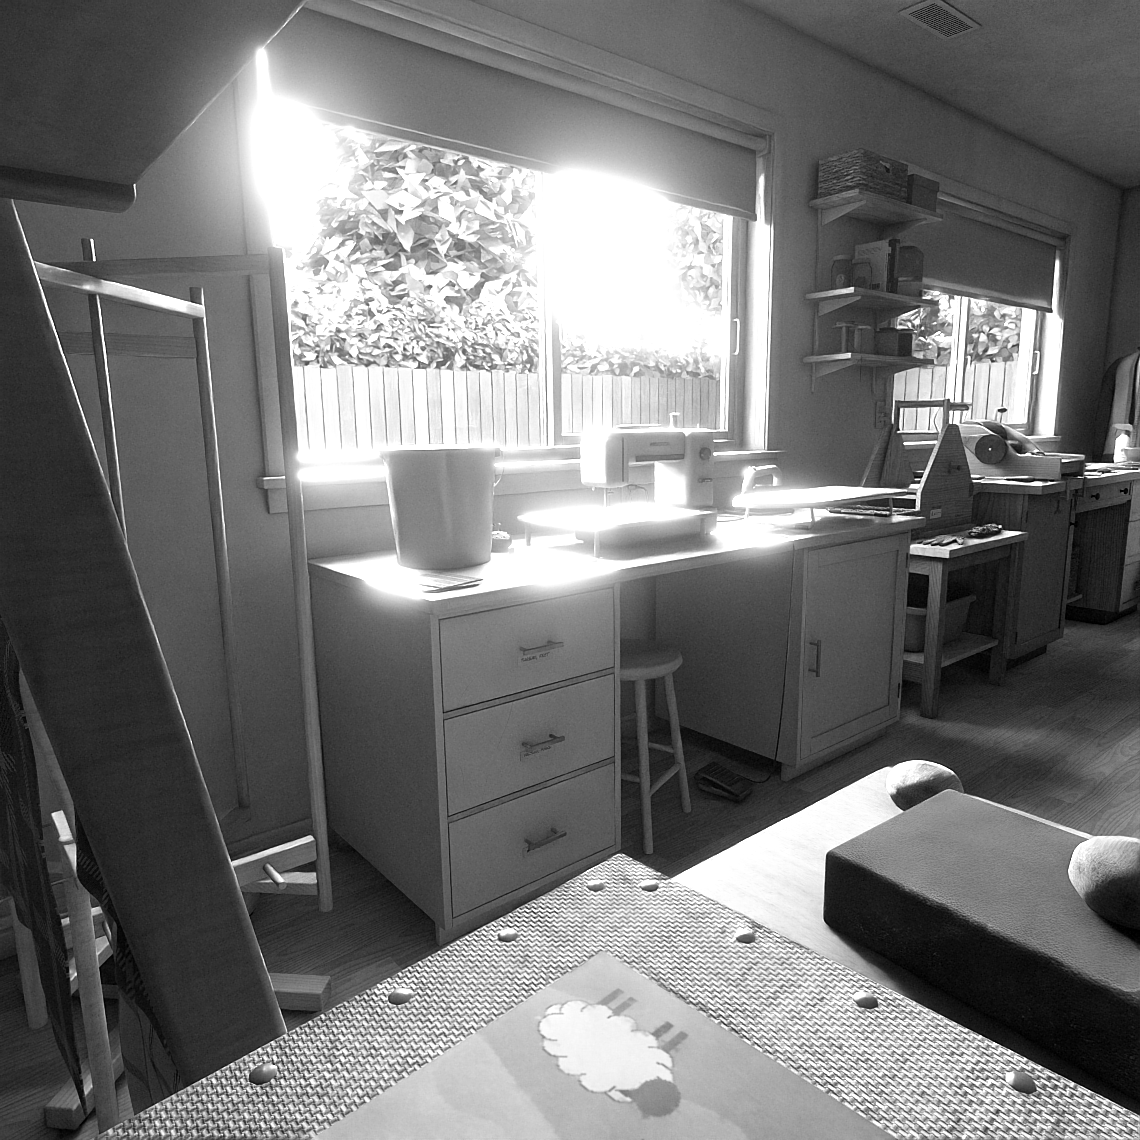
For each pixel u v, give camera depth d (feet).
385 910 5.877
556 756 5.733
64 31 0.444
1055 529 11.209
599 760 6.013
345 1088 0.734
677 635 8.719
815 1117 0.694
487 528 5.978
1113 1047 1.014
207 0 0.414
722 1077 0.738
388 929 5.654
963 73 10.541
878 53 9.927
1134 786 7.654
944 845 1.355
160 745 1.028
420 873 5.484
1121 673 11.023
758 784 7.824
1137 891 1.090
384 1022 0.814
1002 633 10.457
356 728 6.026
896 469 10.740
